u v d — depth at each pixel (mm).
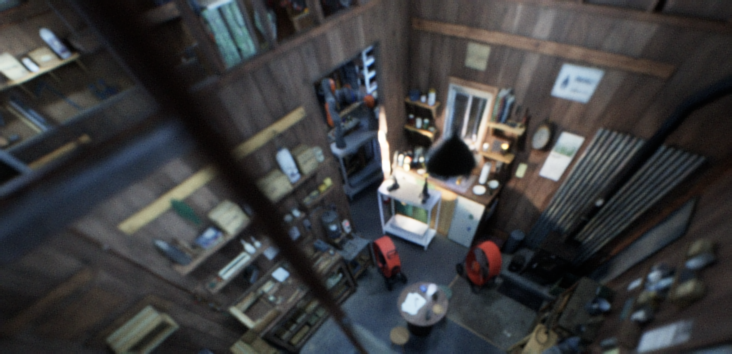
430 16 2193
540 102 2216
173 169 1550
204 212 1834
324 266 2663
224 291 2358
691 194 2091
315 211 2731
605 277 2677
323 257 2716
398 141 3217
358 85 5247
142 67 280
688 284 1381
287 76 1769
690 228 1841
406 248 3868
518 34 1958
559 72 1991
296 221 2420
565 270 3406
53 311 1463
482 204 2956
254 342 2982
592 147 2225
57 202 836
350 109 4072
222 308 2449
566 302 2614
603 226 2706
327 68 1964
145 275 1751
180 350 2325
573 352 2040
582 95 2016
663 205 2268
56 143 2275
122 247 1561
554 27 1817
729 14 1413
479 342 3143
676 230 1956
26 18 2772
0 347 1366
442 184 3115
